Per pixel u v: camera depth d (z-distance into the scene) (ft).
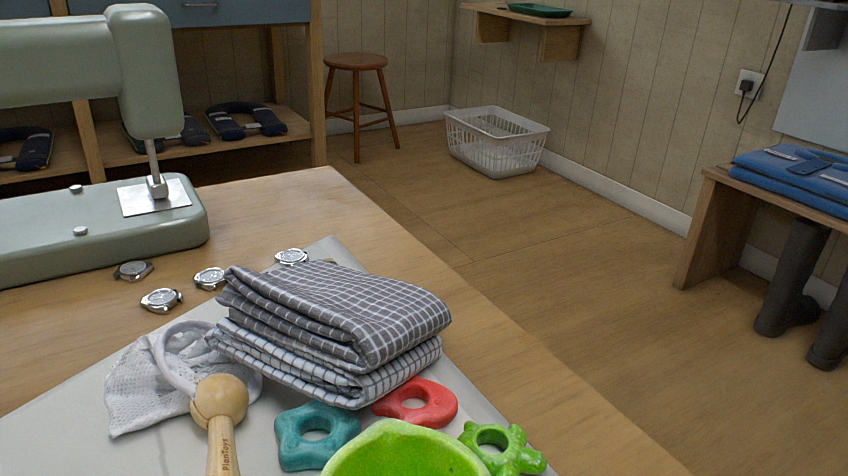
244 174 8.291
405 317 1.566
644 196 7.510
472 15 9.865
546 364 1.818
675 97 6.797
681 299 5.842
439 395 1.590
